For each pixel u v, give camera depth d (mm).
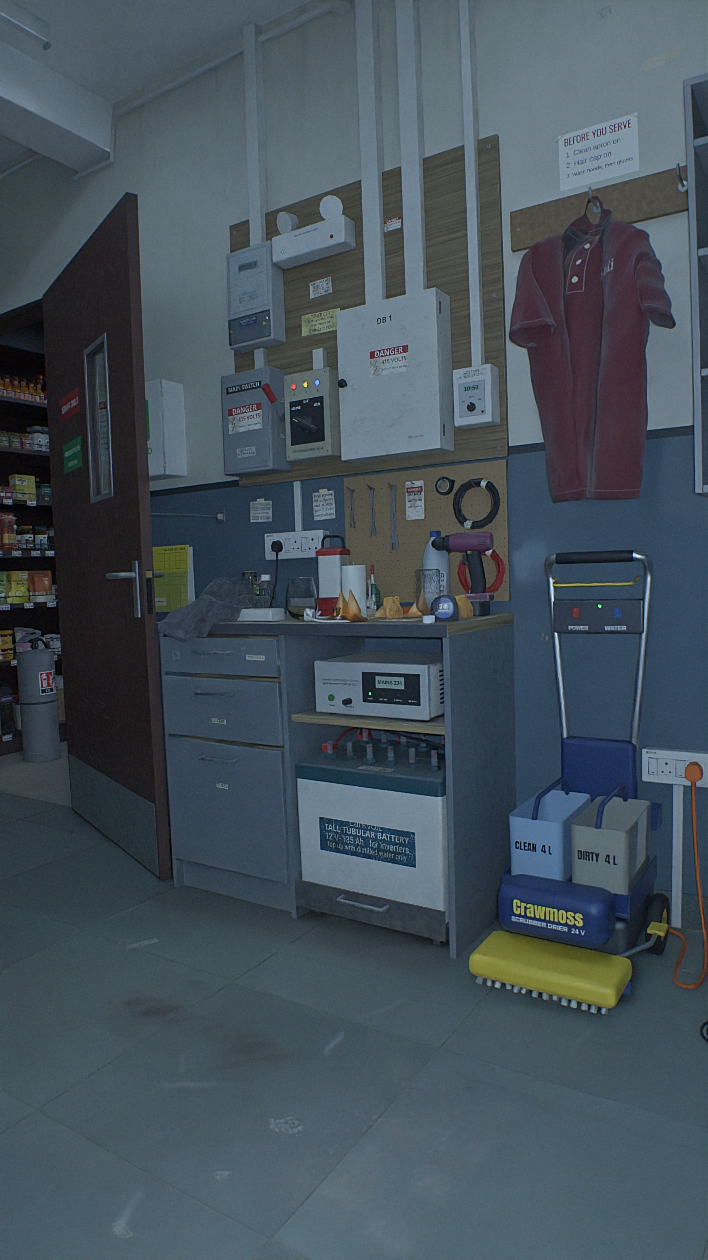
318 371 2415
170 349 2893
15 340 4504
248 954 2030
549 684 2218
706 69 1857
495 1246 1094
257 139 2552
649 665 2065
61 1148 1321
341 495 2541
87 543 2896
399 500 2410
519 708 2273
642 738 2090
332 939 2101
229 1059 1575
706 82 1626
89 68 2733
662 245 1955
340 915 2138
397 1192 1206
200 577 2904
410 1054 1573
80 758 3184
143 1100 1450
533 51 2081
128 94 2905
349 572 2294
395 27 2295
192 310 2820
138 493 2433
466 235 2217
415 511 2362
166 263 2870
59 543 3207
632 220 1969
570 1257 1067
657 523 2024
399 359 2262
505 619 2202
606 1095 1416
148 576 2455
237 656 2254
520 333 1998
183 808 2427
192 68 2731
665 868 2084
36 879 2590
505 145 2149
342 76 2407
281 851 2227
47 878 2597
